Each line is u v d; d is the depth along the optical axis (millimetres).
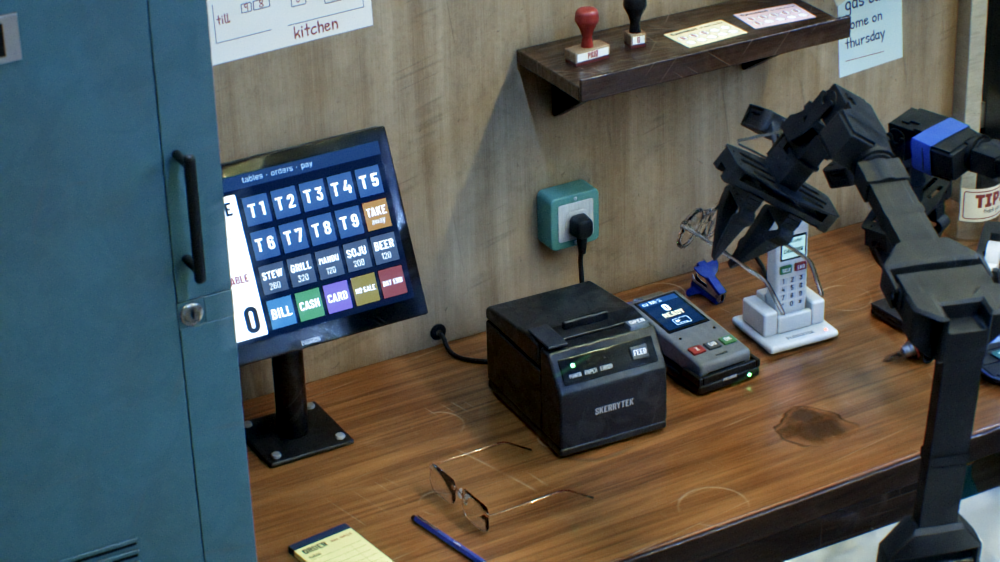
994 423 2731
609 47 2786
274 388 2721
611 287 3054
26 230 2109
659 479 2647
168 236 2187
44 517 2242
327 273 2633
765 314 2897
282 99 2695
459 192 2872
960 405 2153
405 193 2833
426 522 2564
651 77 2751
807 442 2708
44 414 2196
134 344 2215
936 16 3151
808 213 2442
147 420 2257
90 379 2206
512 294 2977
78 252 2145
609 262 3036
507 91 2847
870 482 2645
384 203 2664
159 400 2254
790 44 2837
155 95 2122
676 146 3014
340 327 2641
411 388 2854
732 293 3052
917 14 3132
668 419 2767
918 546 2243
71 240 2136
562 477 2658
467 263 2922
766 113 2458
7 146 2066
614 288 3058
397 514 2599
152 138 2136
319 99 2719
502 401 2818
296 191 2619
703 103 3008
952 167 2598
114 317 2192
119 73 2093
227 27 2621
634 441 2724
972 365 2127
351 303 2645
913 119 2667
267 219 2602
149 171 2149
